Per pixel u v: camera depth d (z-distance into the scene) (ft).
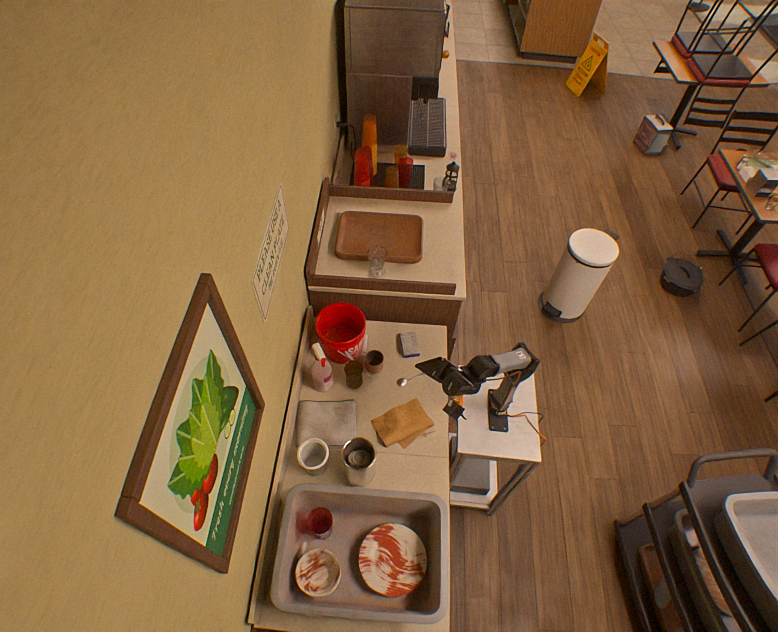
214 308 3.350
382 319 7.497
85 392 2.024
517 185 13.780
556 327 10.909
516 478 6.730
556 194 13.578
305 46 5.853
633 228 12.834
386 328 7.260
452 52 12.312
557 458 9.136
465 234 12.603
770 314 11.218
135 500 2.360
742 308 11.311
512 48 18.701
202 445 3.379
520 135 15.208
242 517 4.546
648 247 12.432
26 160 1.577
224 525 3.968
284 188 5.326
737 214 13.307
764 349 10.623
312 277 6.774
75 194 1.863
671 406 9.784
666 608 7.101
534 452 6.171
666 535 6.831
